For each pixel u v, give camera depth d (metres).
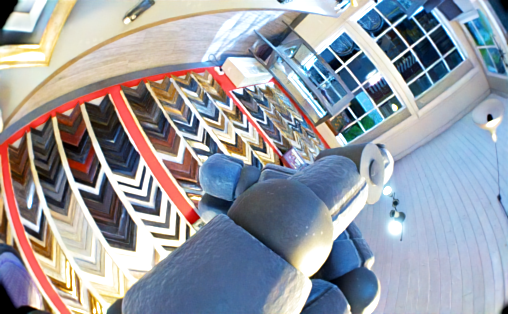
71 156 0.666
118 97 1.072
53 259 0.355
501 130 0.551
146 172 0.980
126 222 0.779
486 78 0.810
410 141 2.089
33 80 0.126
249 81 2.126
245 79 1.989
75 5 0.109
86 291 0.423
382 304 0.796
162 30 1.091
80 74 0.763
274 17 1.913
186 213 1.068
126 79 1.169
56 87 0.616
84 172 0.709
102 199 0.730
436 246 0.802
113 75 1.078
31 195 0.378
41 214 0.403
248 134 1.773
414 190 1.531
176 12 0.350
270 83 2.650
